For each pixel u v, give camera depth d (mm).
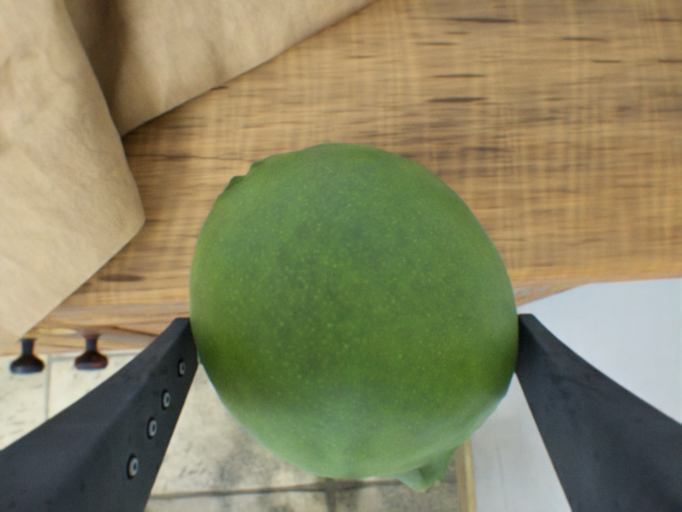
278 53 219
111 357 1005
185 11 202
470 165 216
